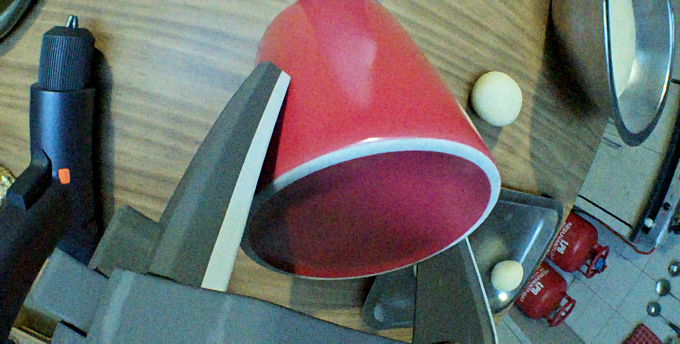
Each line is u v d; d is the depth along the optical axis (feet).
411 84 0.217
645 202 2.661
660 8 0.572
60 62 0.386
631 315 3.238
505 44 0.780
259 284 0.886
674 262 2.706
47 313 3.439
